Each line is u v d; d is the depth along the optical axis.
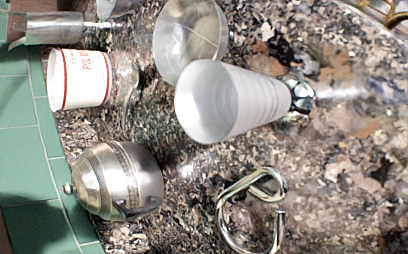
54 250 0.394
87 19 0.578
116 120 0.479
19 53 0.721
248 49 0.234
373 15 0.417
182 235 0.356
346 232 0.180
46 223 0.424
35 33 0.553
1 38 0.745
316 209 0.199
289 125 0.210
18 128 0.544
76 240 0.424
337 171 0.184
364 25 0.155
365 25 0.154
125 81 0.434
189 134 0.187
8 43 0.738
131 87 0.397
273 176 0.216
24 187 0.457
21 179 0.465
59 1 0.694
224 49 0.233
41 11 0.557
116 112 0.475
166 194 0.373
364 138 0.167
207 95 0.202
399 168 0.150
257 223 0.249
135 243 0.431
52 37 0.583
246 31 0.233
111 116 0.496
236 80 0.152
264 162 0.236
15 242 0.377
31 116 0.580
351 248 0.176
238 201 0.266
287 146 0.216
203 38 0.268
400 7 0.855
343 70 0.173
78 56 0.450
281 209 0.218
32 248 0.382
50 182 0.485
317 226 0.199
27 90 0.631
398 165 0.150
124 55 0.429
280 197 0.213
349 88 0.171
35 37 0.561
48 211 0.442
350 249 0.177
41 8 0.686
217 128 0.194
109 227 0.437
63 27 0.580
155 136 0.376
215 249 0.303
